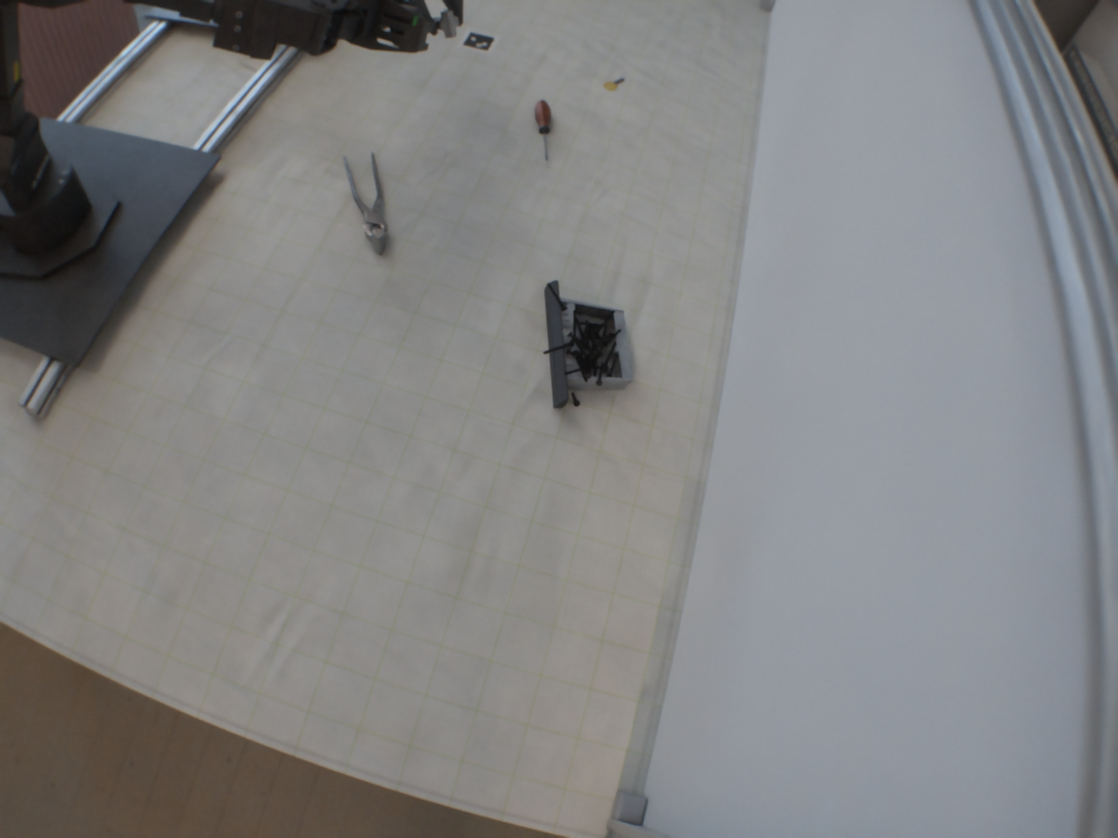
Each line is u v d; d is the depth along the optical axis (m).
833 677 0.400
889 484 0.412
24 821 1.088
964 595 0.302
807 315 0.663
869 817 0.307
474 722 0.683
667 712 0.699
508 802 0.653
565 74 1.162
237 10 0.577
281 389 0.805
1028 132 0.295
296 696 0.659
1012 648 0.256
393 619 0.715
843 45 0.773
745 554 0.634
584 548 0.790
